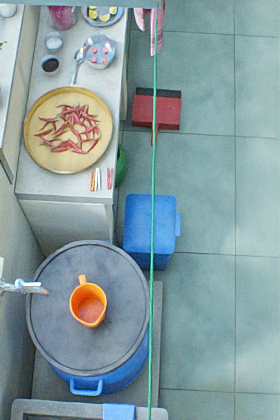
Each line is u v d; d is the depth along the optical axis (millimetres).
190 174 2822
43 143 2032
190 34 3098
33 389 2387
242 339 2557
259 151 2864
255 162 2844
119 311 1884
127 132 2899
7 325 1972
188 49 3065
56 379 2401
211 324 2579
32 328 1863
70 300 1773
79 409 1900
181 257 2683
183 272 2659
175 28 3111
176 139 2886
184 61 3040
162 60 3042
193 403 2465
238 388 2486
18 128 2010
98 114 2079
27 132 2055
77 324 1869
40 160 2019
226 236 2717
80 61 2156
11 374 2048
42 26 2216
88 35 2201
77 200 2011
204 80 3001
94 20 2215
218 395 2476
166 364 2521
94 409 1900
